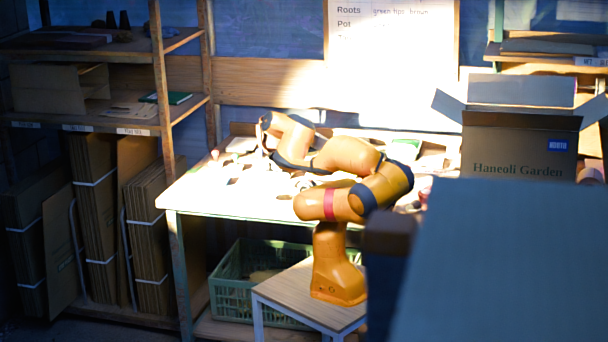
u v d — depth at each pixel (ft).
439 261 1.251
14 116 11.559
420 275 1.214
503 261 1.238
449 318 1.097
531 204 1.425
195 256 12.721
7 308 12.905
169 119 10.848
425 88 11.340
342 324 8.190
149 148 12.372
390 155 11.062
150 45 10.833
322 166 7.838
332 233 8.497
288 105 12.083
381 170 7.491
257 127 11.032
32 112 11.689
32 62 12.056
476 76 9.588
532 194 1.467
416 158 11.044
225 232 13.386
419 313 1.114
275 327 11.133
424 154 11.182
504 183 1.520
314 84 11.826
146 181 11.658
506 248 1.276
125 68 12.685
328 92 11.809
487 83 9.529
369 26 11.198
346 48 11.425
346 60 11.495
